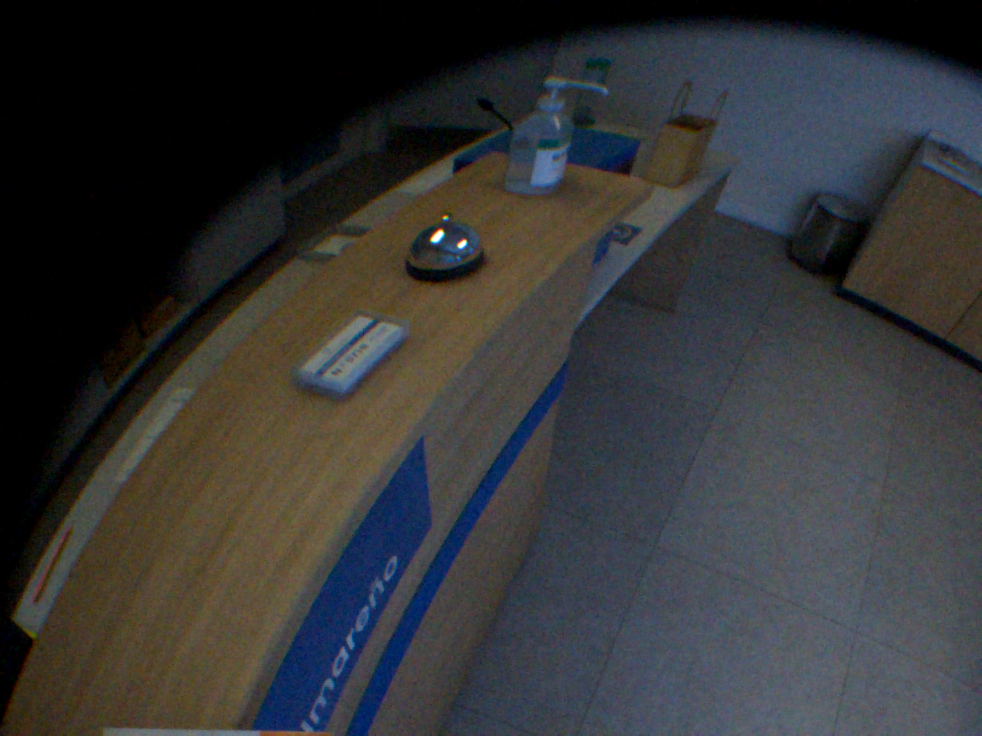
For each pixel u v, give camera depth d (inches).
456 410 26.09
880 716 69.95
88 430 48.50
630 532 67.99
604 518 67.65
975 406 94.16
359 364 17.36
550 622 62.66
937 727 71.77
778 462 76.73
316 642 21.95
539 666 61.12
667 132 40.59
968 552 81.74
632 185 25.63
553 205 23.45
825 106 66.97
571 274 30.16
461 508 34.10
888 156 74.02
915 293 86.00
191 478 15.18
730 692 65.79
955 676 74.66
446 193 22.22
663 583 67.27
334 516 16.39
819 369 85.12
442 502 30.49
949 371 95.52
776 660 68.30
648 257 72.01
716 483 73.06
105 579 13.41
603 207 24.22
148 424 26.93
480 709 58.37
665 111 73.84
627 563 66.81
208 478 15.38
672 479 71.55
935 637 75.46
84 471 49.34
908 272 82.49
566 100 72.15
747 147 79.54
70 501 47.87
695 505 71.30
